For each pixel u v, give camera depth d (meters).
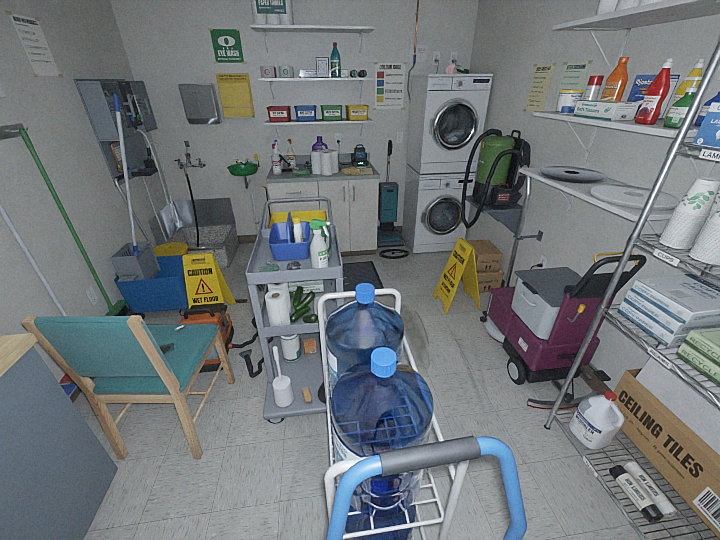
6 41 1.723
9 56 1.733
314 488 1.549
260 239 1.937
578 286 1.573
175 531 1.404
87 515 1.326
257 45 2.960
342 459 0.840
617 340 1.843
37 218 1.831
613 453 1.685
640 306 1.264
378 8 2.948
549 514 1.451
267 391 1.839
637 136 1.642
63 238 2.006
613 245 1.823
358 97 3.285
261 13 2.663
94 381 1.509
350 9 2.923
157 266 2.719
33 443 1.113
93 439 1.390
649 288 1.225
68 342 1.266
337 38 3.017
